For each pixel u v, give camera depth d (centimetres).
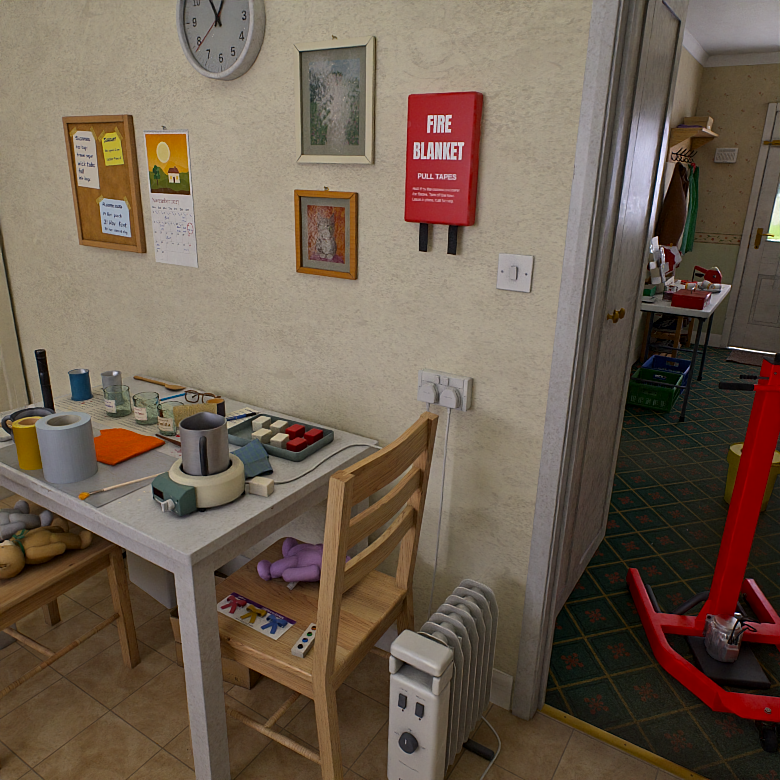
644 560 260.5
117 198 217.9
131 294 230.5
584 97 130.1
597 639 215.5
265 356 202.0
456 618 151.3
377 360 178.4
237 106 181.0
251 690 191.0
